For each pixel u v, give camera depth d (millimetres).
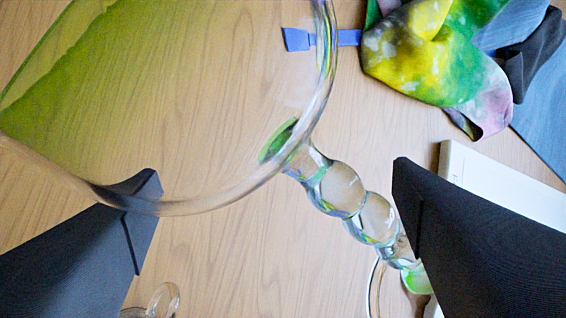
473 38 521
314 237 373
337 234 387
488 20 510
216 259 323
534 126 580
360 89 423
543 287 78
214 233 324
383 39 423
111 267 109
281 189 361
